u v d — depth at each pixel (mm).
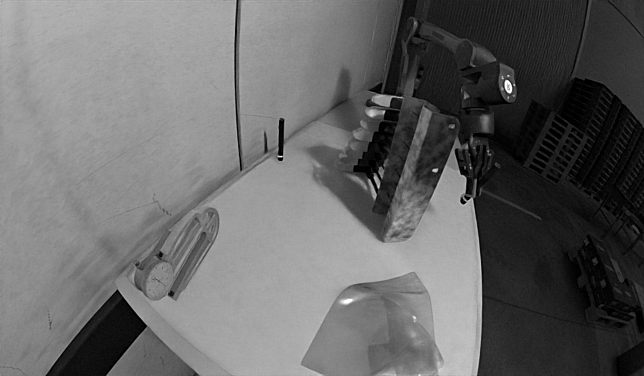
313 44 659
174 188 392
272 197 497
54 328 139
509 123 4540
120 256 295
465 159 358
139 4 170
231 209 451
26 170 106
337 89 1029
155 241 353
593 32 1764
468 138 363
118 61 192
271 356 249
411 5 3826
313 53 686
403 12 4008
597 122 2431
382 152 480
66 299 177
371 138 474
